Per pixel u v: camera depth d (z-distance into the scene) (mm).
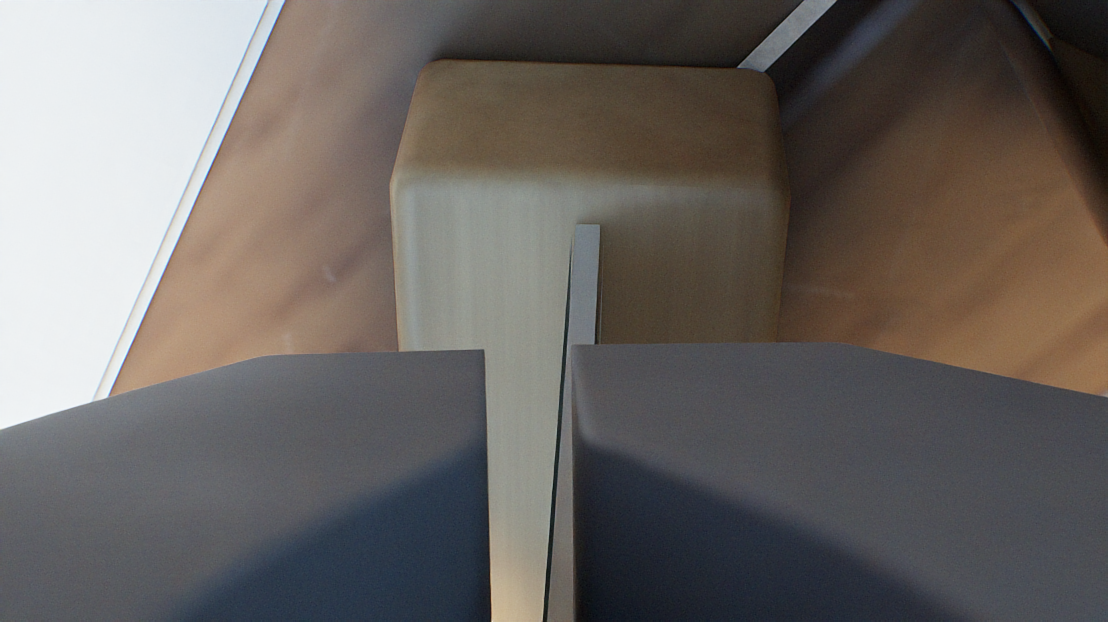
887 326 202
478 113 171
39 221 196
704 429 60
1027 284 197
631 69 180
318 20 182
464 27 182
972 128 186
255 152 192
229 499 50
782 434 58
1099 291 198
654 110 172
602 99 174
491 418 177
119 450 58
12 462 56
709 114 171
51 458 57
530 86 176
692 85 177
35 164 192
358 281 202
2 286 202
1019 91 183
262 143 191
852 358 77
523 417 177
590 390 68
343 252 199
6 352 207
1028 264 196
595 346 82
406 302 169
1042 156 188
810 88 185
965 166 189
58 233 197
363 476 53
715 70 180
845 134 187
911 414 62
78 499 50
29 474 54
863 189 191
